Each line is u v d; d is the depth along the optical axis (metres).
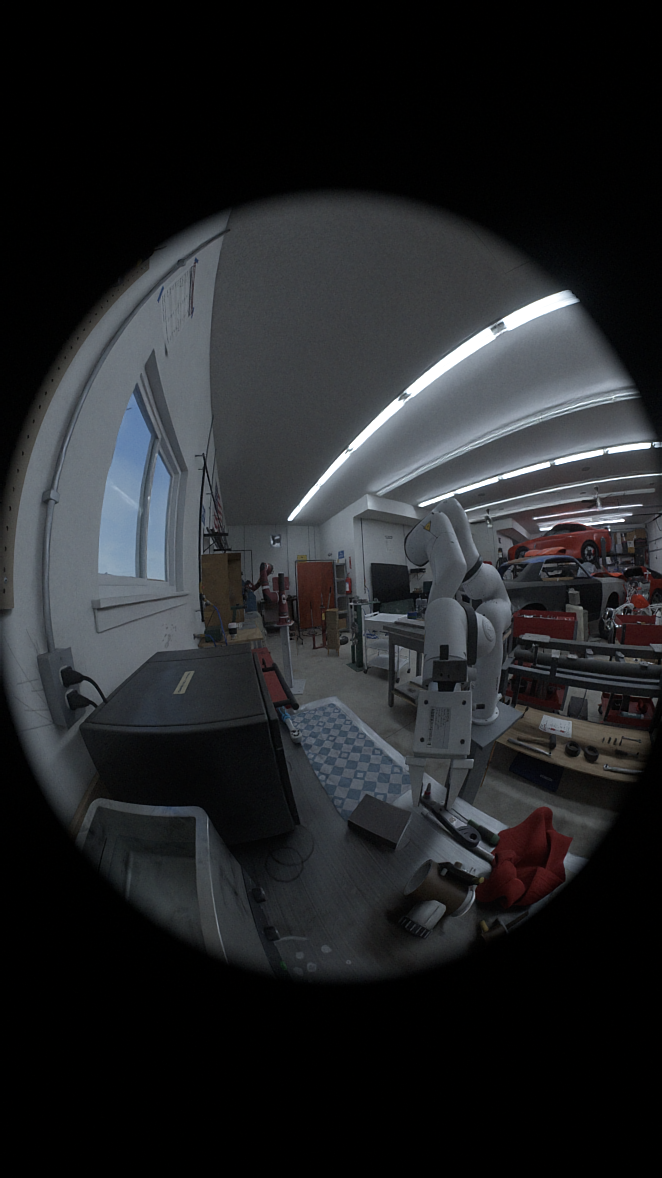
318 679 2.951
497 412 1.584
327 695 2.481
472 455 2.658
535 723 0.947
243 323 0.782
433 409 1.848
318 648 4.431
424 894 0.083
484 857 0.117
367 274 0.513
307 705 0.696
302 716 0.626
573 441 1.312
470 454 2.643
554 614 1.356
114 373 0.156
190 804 0.160
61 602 0.147
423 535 0.472
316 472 3.467
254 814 0.205
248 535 6.137
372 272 0.494
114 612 0.353
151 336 0.220
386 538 5.770
